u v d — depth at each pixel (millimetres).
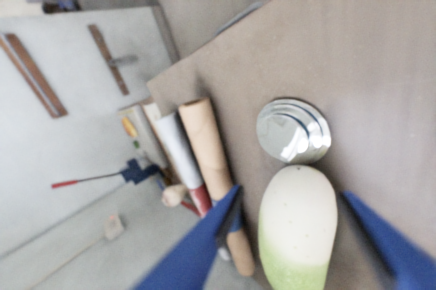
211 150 243
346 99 119
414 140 103
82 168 1298
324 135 139
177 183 1008
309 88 134
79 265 813
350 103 118
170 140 337
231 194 67
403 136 106
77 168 1279
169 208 976
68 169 1247
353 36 102
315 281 155
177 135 336
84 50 1218
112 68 1320
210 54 197
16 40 1007
